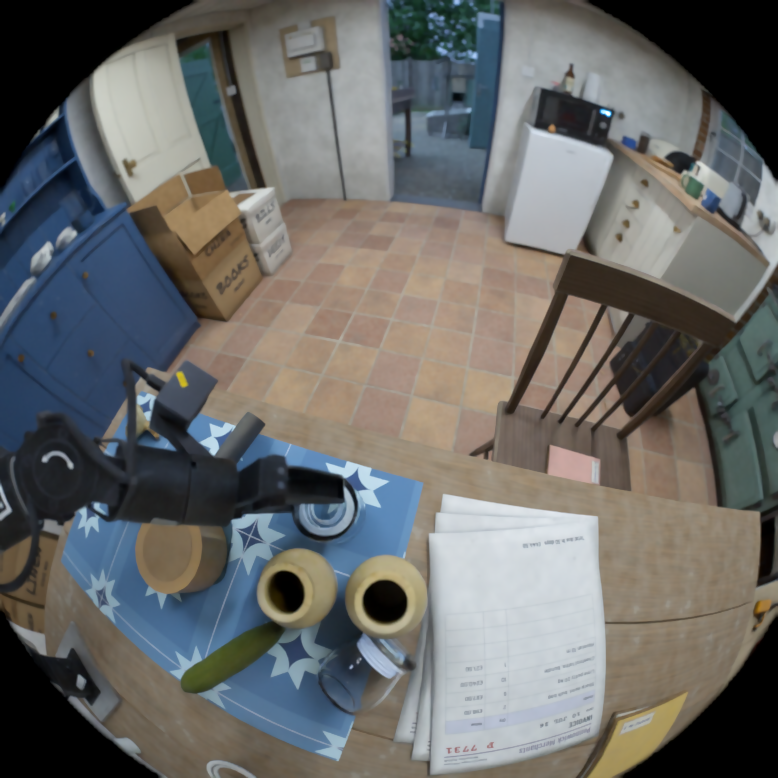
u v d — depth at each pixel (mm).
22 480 85
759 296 682
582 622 238
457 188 2585
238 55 1225
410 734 191
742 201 486
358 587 199
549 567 275
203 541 259
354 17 1007
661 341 980
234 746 165
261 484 169
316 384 1338
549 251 1917
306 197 2562
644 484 1001
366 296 1661
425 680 224
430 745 180
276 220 1690
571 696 191
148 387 437
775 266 501
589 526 294
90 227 773
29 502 87
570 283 431
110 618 233
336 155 2124
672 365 915
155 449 172
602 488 322
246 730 183
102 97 436
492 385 1297
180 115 1072
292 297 1692
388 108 1735
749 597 175
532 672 216
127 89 565
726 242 657
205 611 260
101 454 132
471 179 2754
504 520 310
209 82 2004
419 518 319
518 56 1074
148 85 685
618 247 1376
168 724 162
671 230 862
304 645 247
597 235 1675
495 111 1614
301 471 211
